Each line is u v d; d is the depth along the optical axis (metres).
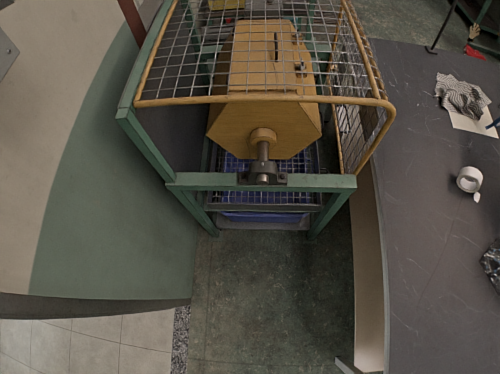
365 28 2.300
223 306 1.462
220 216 1.567
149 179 0.948
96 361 1.366
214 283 1.518
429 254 0.773
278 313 1.422
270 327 1.395
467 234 0.778
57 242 0.479
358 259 1.273
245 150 0.910
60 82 0.462
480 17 2.013
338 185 0.795
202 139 1.311
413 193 0.860
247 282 1.505
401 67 1.098
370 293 1.201
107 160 0.672
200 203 1.210
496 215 0.786
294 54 0.742
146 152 0.662
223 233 1.629
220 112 0.720
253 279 1.509
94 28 0.541
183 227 1.362
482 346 0.617
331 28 2.315
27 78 0.370
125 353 1.383
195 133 1.179
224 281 1.518
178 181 0.847
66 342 1.417
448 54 1.131
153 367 1.345
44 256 0.438
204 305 1.472
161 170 0.761
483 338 0.627
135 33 0.750
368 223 1.338
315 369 1.278
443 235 0.790
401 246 0.795
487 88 1.028
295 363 1.303
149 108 0.696
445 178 0.868
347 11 0.621
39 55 0.388
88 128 0.579
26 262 0.389
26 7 0.320
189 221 1.470
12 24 0.302
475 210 0.807
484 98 1.001
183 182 0.844
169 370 1.334
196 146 1.204
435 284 0.732
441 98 1.013
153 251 0.983
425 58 1.120
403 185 0.875
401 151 0.927
